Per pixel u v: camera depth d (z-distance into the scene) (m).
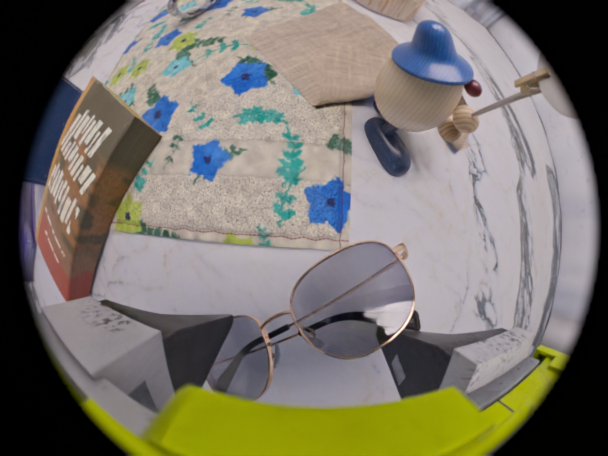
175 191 0.129
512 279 0.168
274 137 0.136
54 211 0.072
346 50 0.139
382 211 0.148
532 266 0.176
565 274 0.173
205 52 0.128
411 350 0.062
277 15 0.135
